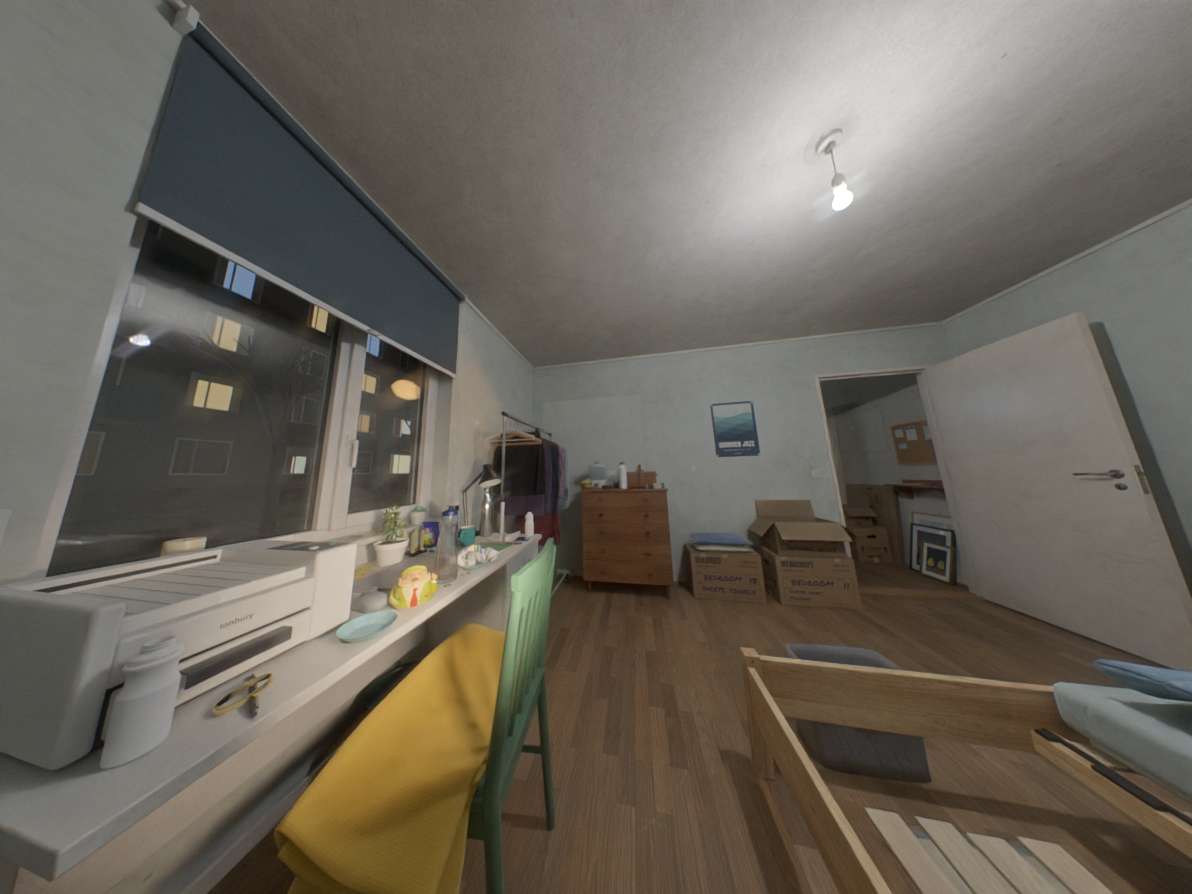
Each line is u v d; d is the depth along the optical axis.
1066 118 1.047
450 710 0.686
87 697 0.354
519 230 1.470
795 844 0.769
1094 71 0.922
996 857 0.541
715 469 2.727
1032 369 1.789
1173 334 1.451
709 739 1.076
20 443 0.526
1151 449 1.532
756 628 1.821
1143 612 1.441
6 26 0.535
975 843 0.562
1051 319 1.864
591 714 1.200
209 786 0.619
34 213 0.550
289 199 0.966
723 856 0.749
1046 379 1.731
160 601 0.449
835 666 0.952
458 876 0.481
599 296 2.034
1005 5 0.785
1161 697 0.697
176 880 0.667
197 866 0.699
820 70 0.905
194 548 0.723
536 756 1.026
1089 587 1.614
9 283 0.524
